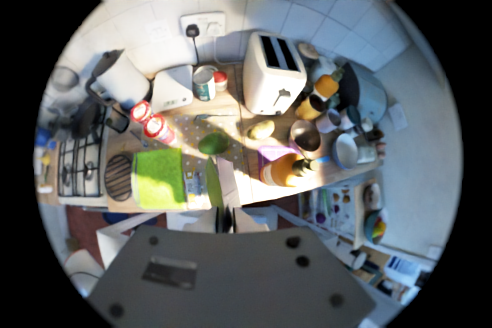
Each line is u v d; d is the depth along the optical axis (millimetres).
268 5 225
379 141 524
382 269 1504
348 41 320
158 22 204
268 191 411
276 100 347
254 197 401
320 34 322
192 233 69
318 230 536
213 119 415
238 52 429
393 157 487
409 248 286
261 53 270
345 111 401
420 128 287
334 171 469
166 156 365
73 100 254
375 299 426
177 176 362
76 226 720
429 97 192
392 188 495
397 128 420
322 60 406
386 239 476
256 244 67
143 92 339
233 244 65
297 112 454
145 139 364
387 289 481
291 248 63
